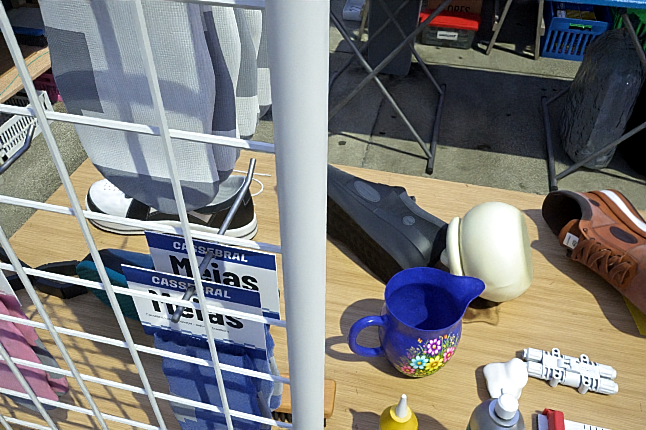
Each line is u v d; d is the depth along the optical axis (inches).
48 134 9.68
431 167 85.96
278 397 19.22
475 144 92.24
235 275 15.04
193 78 9.19
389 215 31.59
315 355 11.79
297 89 7.43
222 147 10.60
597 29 110.68
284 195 8.82
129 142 10.51
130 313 29.07
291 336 11.42
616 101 77.97
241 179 33.11
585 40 112.68
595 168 85.45
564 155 89.99
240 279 15.11
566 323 29.58
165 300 12.51
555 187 82.20
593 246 30.20
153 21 8.60
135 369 27.32
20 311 17.24
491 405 19.76
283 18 6.81
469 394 26.39
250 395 16.06
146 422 25.24
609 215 31.87
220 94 9.86
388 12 95.69
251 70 10.86
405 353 24.75
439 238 30.88
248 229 33.34
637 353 28.18
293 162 8.28
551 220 34.99
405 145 91.91
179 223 33.64
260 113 12.98
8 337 17.36
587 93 81.47
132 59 9.15
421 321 28.51
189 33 8.66
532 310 30.24
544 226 35.37
